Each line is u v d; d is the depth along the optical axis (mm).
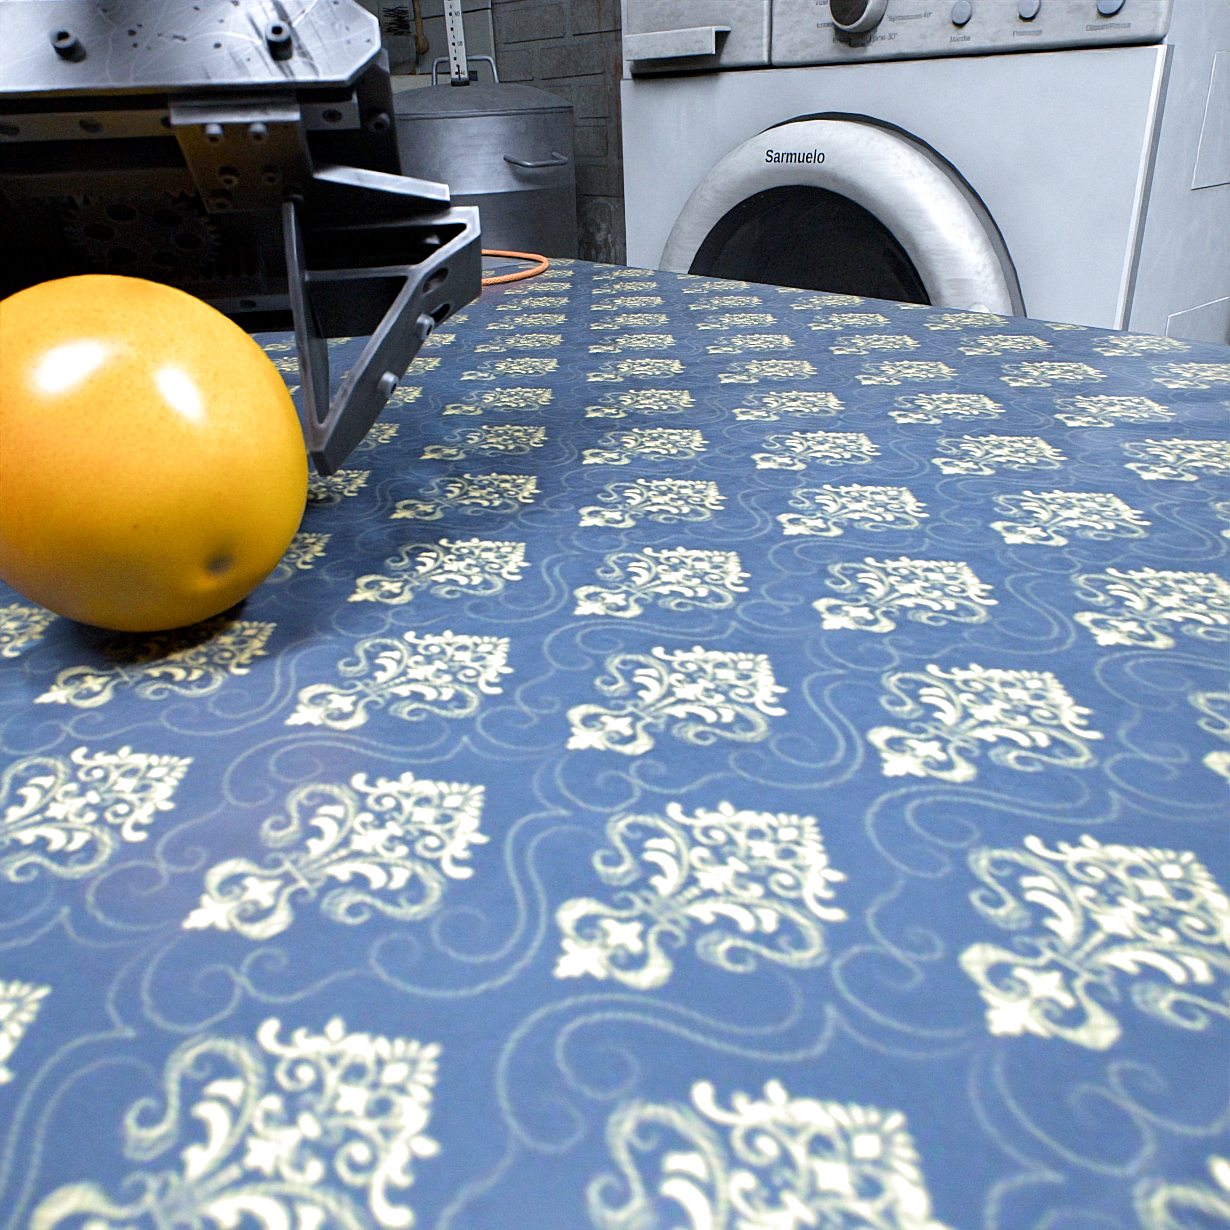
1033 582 218
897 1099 108
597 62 2094
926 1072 111
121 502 176
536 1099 110
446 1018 120
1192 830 145
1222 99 855
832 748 166
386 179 224
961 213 903
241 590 203
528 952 129
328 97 208
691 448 311
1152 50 778
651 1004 121
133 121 205
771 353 419
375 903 138
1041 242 884
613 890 139
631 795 157
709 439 318
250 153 207
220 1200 101
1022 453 294
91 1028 121
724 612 211
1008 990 121
